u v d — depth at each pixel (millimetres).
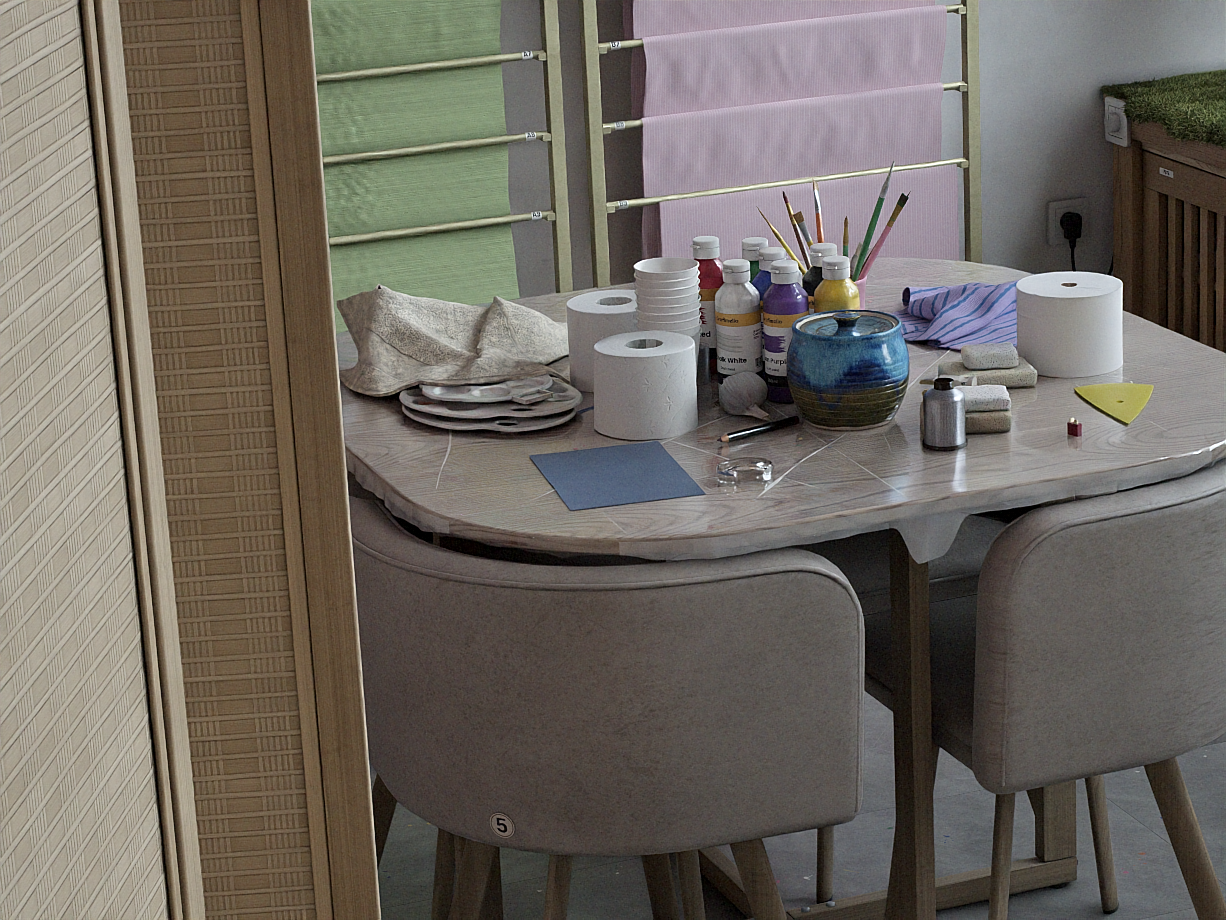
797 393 3576
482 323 3903
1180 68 6015
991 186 5941
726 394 3625
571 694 3263
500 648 3268
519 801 3333
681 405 3576
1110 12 5932
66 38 1526
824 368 3537
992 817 4378
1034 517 3367
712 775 3311
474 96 5411
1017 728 3413
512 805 3338
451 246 5464
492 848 3682
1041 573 3354
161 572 1655
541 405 3666
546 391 3687
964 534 4084
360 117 5349
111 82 1574
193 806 1714
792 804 3357
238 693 2240
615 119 5643
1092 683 3426
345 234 5395
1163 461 3421
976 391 3555
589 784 3302
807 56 5591
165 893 1685
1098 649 3413
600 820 3319
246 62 2106
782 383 3680
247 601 2220
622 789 3302
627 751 3284
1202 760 4534
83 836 1536
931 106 5698
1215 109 5655
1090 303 3709
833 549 4044
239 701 2241
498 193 5473
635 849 3335
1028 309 3739
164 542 1662
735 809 3337
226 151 2127
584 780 3301
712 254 3792
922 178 5729
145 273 2147
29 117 1466
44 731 1476
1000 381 3696
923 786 3541
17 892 1432
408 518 4154
